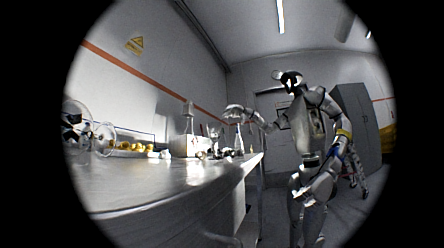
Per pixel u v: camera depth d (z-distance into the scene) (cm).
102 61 31.5
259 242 54.2
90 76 25.4
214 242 8.8
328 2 58.5
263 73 244.0
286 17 132.6
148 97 73.1
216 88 212.2
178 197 6.0
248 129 228.2
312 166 38.3
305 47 200.2
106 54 32.9
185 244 5.4
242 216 20.5
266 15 137.1
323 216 21.4
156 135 77.3
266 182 197.9
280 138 209.2
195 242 6.4
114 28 30.7
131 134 56.2
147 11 54.6
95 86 30.4
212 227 9.7
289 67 221.0
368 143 81.5
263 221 86.3
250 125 225.6
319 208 23.1
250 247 37.4
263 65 248.9
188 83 128.1
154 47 75.7
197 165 23.8
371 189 38.1
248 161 28.8
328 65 179.1
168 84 95.8
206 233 8.4
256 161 43.4
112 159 17.5
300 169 44.5
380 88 90.1
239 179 18.9
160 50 83.6
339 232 25.7
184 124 113.2
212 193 9.9
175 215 5.1
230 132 241.9
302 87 210.7
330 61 177.3
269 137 218.5
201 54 168.4
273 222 80.3
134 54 56.4
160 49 83.5
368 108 89.2
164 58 89.8
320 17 103.3
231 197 16.8
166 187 7.2
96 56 25.7
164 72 90.7
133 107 59.6
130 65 54.8
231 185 14.9
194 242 6.3
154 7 60.9
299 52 217.0
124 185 5.3
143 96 68.4
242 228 59.5
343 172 118.9
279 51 230.2
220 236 9.5
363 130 91.4
